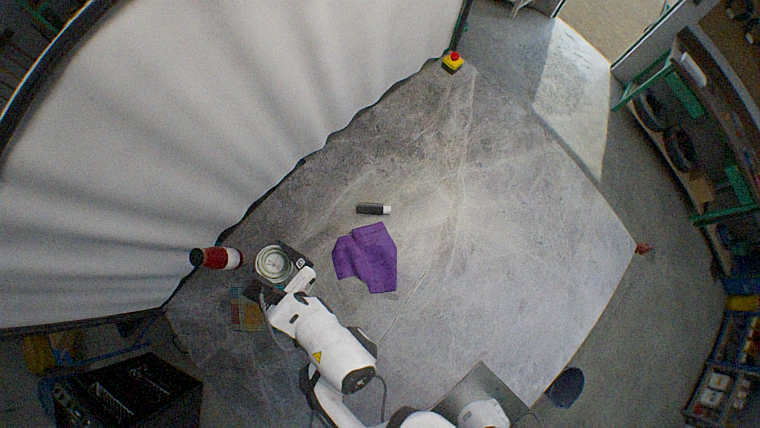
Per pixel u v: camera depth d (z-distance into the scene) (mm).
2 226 166
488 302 785
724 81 868
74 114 215
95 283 437
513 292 788
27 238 223
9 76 816
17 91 119
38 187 212
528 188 858
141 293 641
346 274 806
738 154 829
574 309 766
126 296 580
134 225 470
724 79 859
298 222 847
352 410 722
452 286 798
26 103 126
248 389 734
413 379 741
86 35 158
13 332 214
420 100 932
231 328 778
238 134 552
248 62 418
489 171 872
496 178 867
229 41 353
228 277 813
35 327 277
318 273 814
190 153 475
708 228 1430
